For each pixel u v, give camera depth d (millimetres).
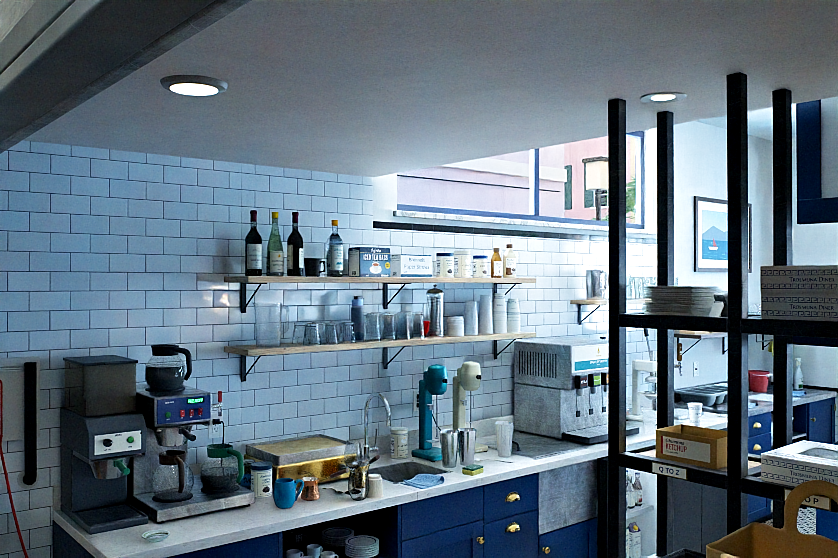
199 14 338
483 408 4602
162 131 2840
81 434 2831
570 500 4069
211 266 3508
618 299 2318
